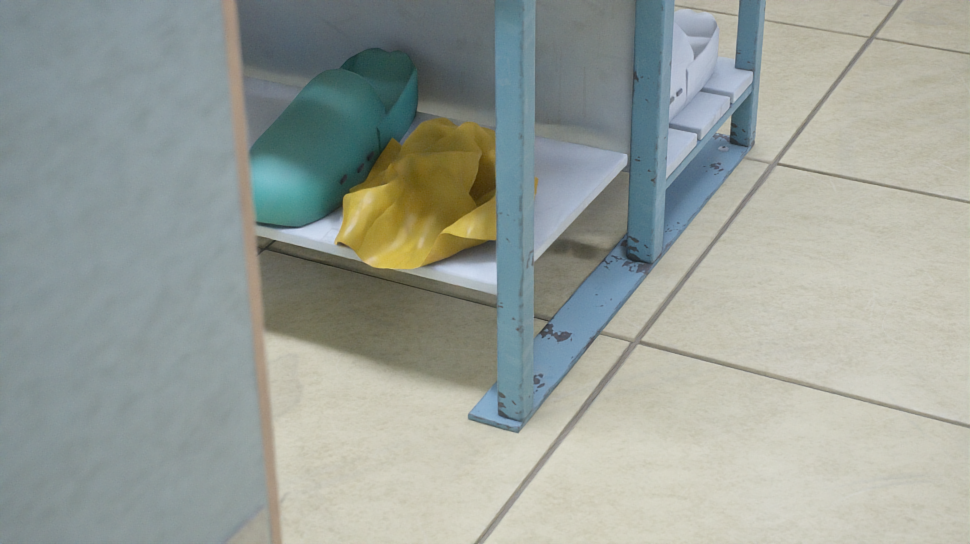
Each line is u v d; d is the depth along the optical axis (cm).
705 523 131.8
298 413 145.9
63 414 62.1
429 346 155.2
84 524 64.8
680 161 168.5
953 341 154.8
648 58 156.4
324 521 132.6
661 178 163.4
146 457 67.5
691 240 172.4
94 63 59.1
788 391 147.9
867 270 166.5
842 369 150.9
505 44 126.4
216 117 66.4
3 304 57.7
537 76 164.8
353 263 169.1
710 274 166.2
